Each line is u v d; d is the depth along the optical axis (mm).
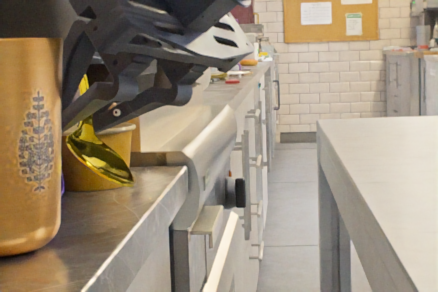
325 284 1137
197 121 1114
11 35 1420
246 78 2769
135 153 813
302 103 8725
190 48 494
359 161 738
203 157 884
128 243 500
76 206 605
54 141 461
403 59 7286
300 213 5146
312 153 7899
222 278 1062
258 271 3296
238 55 552
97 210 587
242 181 1293
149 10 482
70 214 576
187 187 790
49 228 463
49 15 1411
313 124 8742
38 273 425
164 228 642
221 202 1213
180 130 1006
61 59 466
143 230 552
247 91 2374
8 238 447
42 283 407
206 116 1188
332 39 8602
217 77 2686
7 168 441
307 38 8627
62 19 1410
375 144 854
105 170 548
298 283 3650
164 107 969
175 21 502
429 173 658
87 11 468
